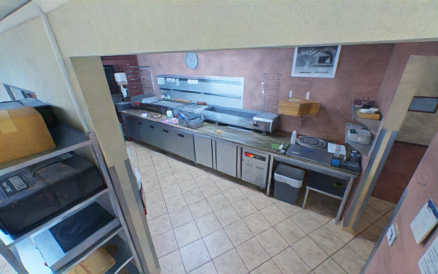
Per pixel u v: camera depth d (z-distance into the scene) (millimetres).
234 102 3485
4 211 866
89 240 1245
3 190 977
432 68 1930
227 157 3038
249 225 2402
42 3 810
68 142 1056
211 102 3805
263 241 2192
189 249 2124
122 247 1629
